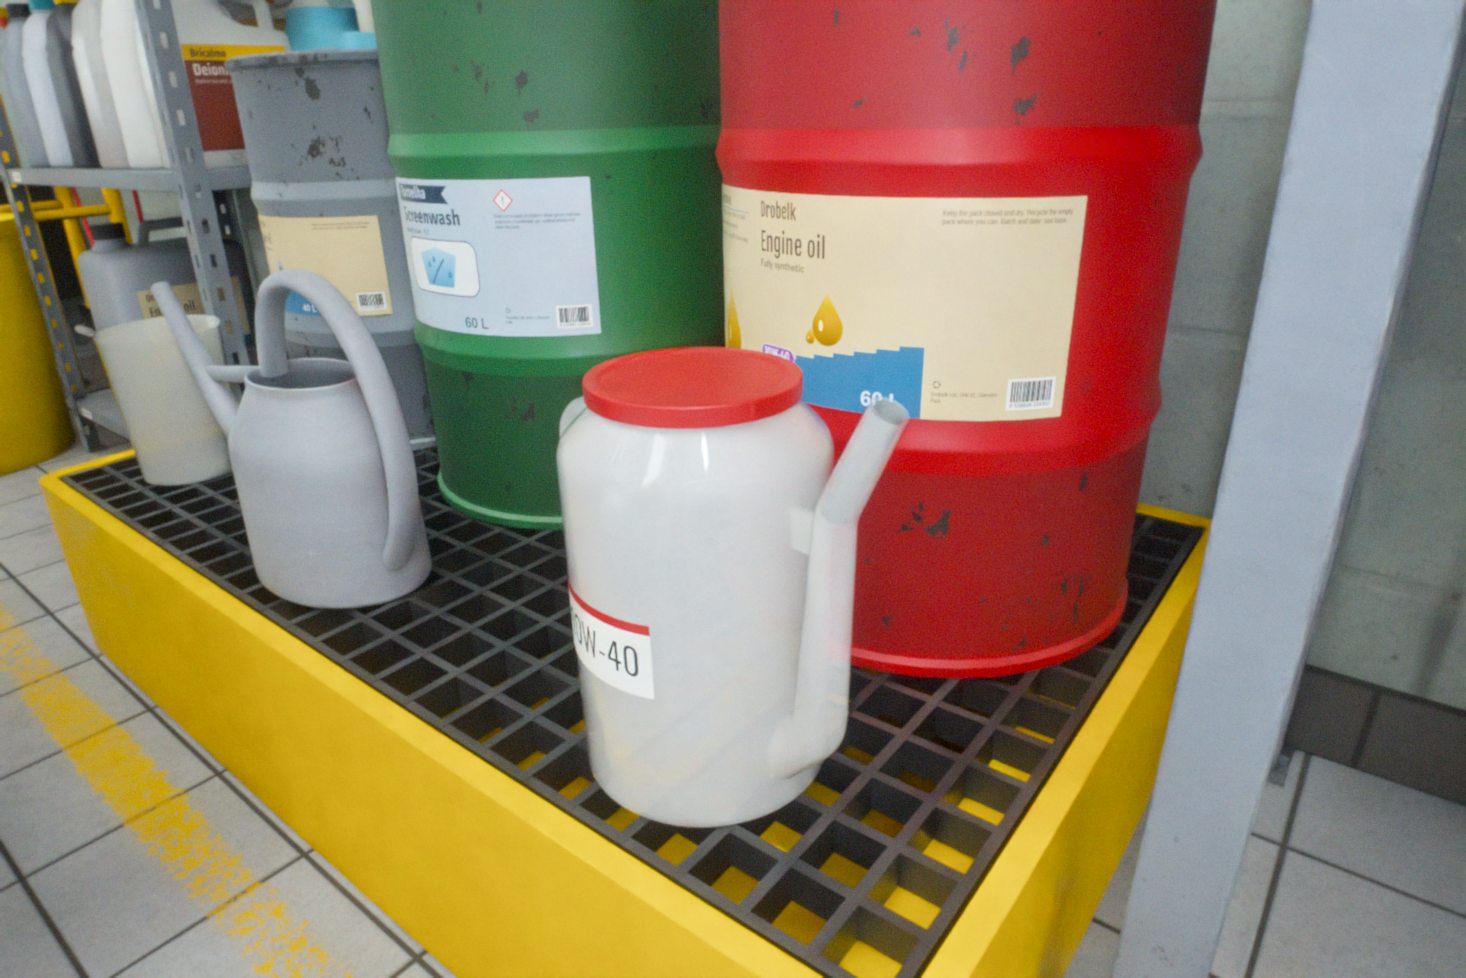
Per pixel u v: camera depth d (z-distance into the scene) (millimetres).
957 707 669
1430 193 741
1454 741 884
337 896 832
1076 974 740
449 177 845
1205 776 462
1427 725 895
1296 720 977
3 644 1250
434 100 821
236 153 1337
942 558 665
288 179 1077
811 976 460
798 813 586
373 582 813
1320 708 957
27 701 1123
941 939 486
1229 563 421
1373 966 733
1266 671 426
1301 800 917
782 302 654
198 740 1030
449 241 873
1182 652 850
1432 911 781
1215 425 941
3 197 2713
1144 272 616
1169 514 967
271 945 781
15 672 1184
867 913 502
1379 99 330
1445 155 751
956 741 671
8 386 1845
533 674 724
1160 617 774
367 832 763
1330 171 348
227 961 766
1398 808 900
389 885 773
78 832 910
